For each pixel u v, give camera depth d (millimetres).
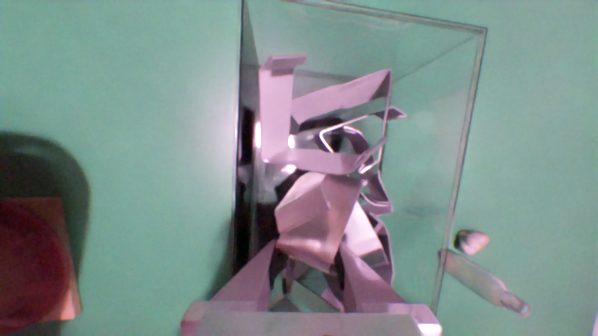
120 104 297
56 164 298
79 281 325
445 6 332
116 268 329
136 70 293
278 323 64
